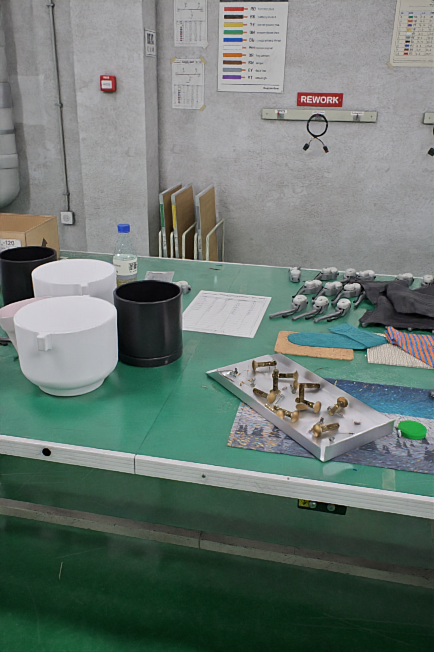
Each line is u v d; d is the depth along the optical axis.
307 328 1.481
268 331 1.459
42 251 1.589
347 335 1.413
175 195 3.452
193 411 1.100
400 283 1.699
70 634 1.551
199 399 1.142
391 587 1.712
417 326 1.471
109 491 2.092
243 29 3.502
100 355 1.114
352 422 1.067
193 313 1.559
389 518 1.984
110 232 3.904
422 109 3.466
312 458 0.968
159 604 1.644
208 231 3.691
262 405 1.075
